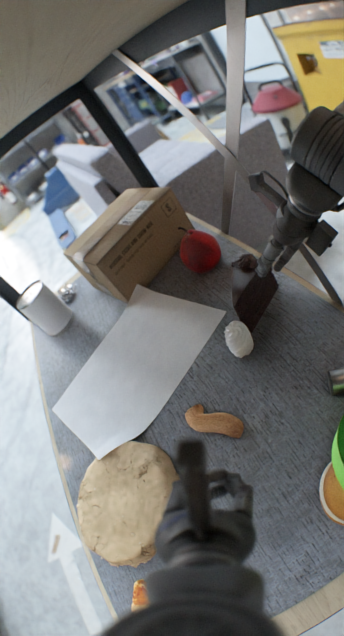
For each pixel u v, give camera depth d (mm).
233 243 581
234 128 312
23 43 90
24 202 4304
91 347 607
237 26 171
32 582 893
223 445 364
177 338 508
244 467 334
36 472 1254
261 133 919
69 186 3175
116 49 339
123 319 607
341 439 244
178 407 430
